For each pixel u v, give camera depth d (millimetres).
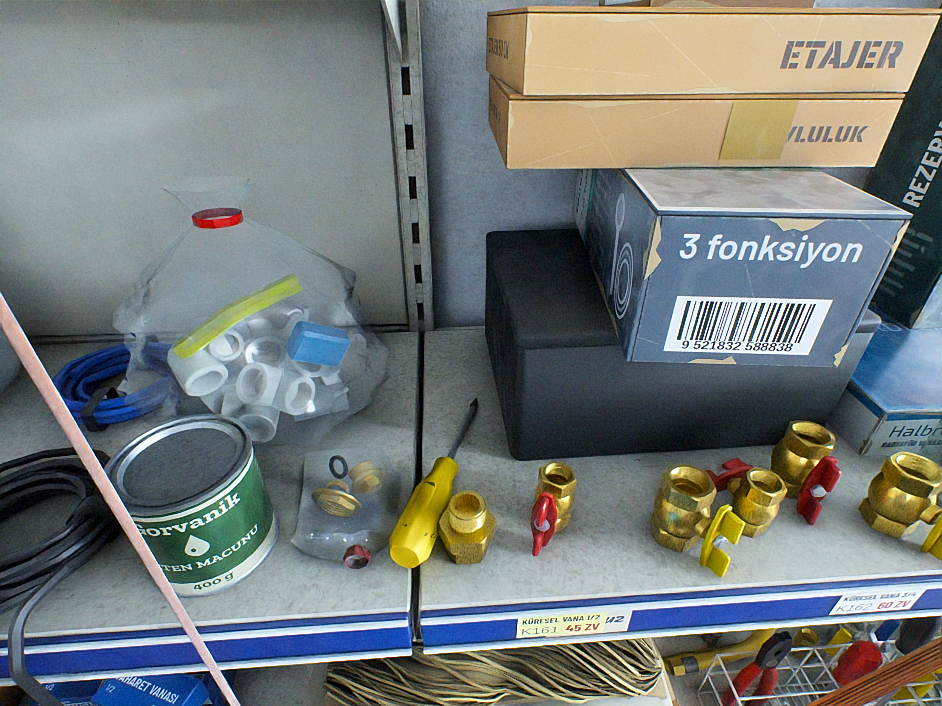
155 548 308
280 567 355
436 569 354
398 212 549
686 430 435
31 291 567
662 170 356
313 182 524
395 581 346
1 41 439
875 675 569
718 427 437
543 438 425
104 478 79
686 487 361
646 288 308
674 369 396
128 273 564
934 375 459
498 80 412
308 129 496
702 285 305
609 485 419
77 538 344
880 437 435
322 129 497
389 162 519
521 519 390
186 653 330
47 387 69
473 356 580
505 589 341
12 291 566
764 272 298
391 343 603
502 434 470
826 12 315
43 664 325
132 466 322
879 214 276
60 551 335
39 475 392
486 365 565
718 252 293
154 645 322
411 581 353
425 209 544
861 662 576
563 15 302
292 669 766
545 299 414
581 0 500
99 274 562
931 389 441
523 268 467
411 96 483
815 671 765
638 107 338
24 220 524
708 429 437
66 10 430
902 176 529
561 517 371
